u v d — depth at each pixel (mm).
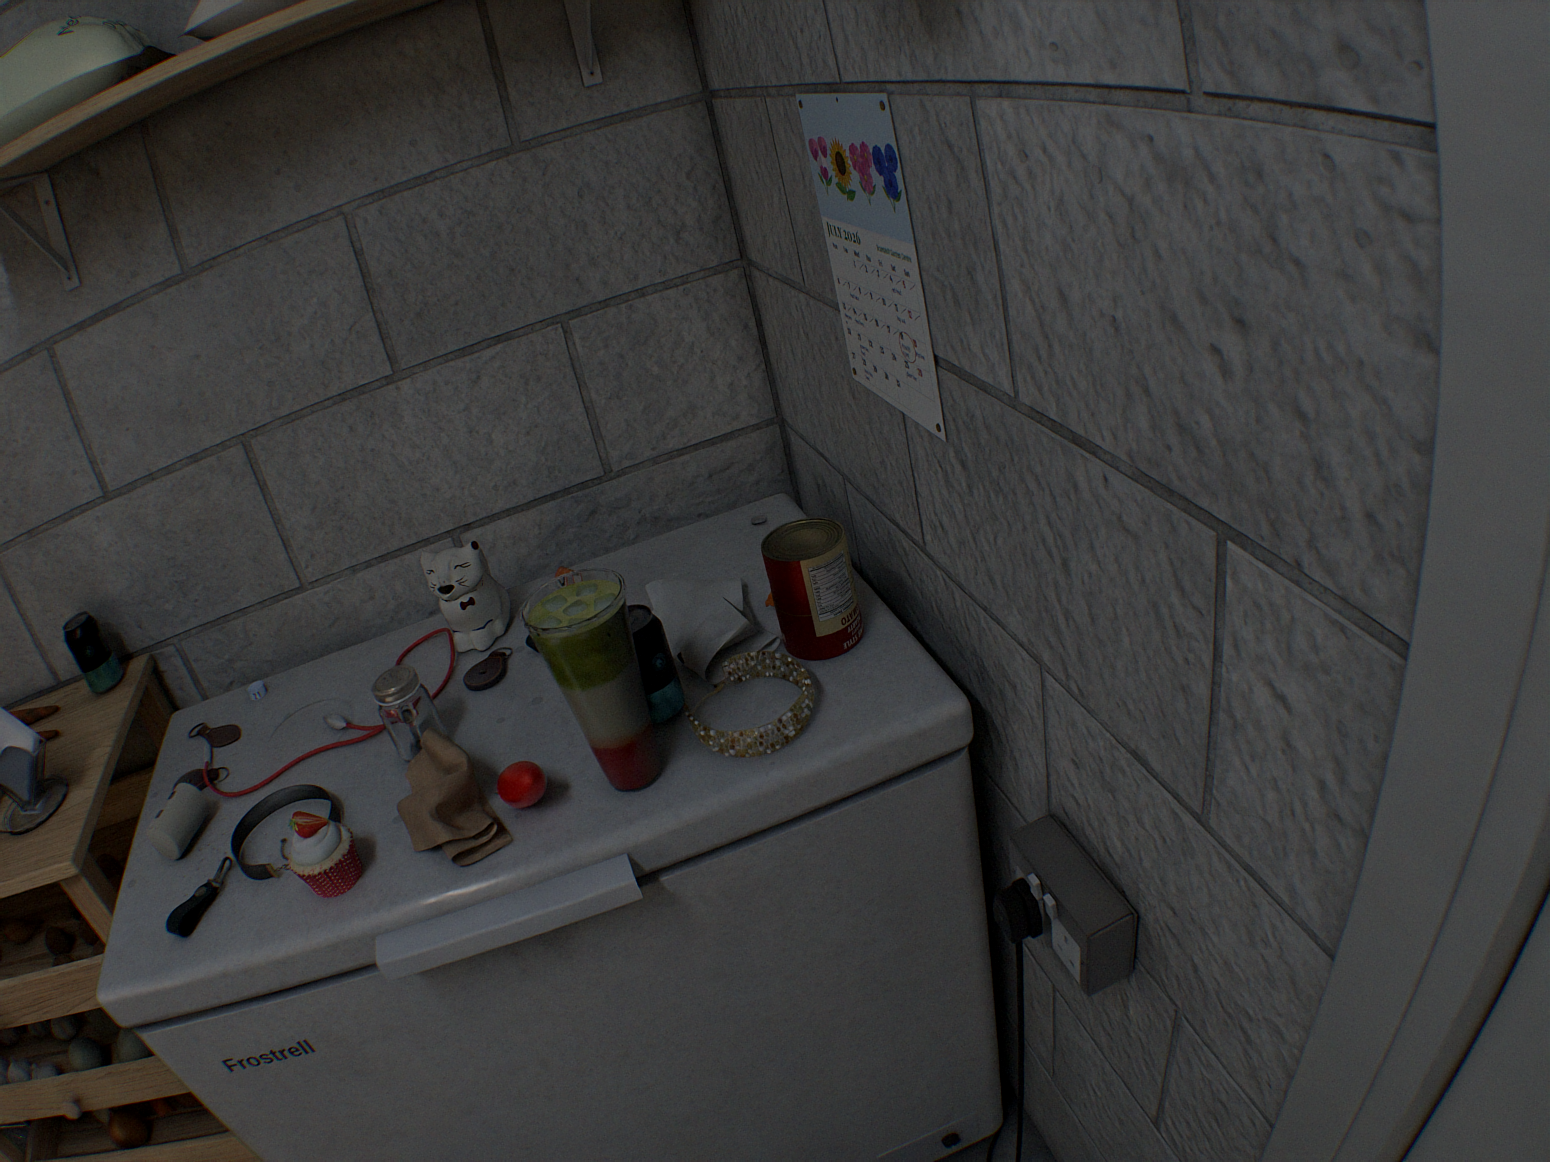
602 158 1175
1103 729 734
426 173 1113
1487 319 274
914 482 976
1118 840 759
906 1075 1105
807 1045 1016
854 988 997
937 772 902
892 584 1149
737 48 1011
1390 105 295
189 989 741
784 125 962
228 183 1030
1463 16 230
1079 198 532
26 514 1080
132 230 1005
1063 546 706
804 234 1027
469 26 1053
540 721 982
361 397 1195
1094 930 747
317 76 1016
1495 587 306
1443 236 281
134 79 753
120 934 787
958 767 910
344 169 1075
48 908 1079
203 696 1274
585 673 782
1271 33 338
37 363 1016
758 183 1118
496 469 1293
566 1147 978
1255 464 463
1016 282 641
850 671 948
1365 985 440
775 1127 1072
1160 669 621
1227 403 469
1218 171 410
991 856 1107
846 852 907
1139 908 752
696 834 837
